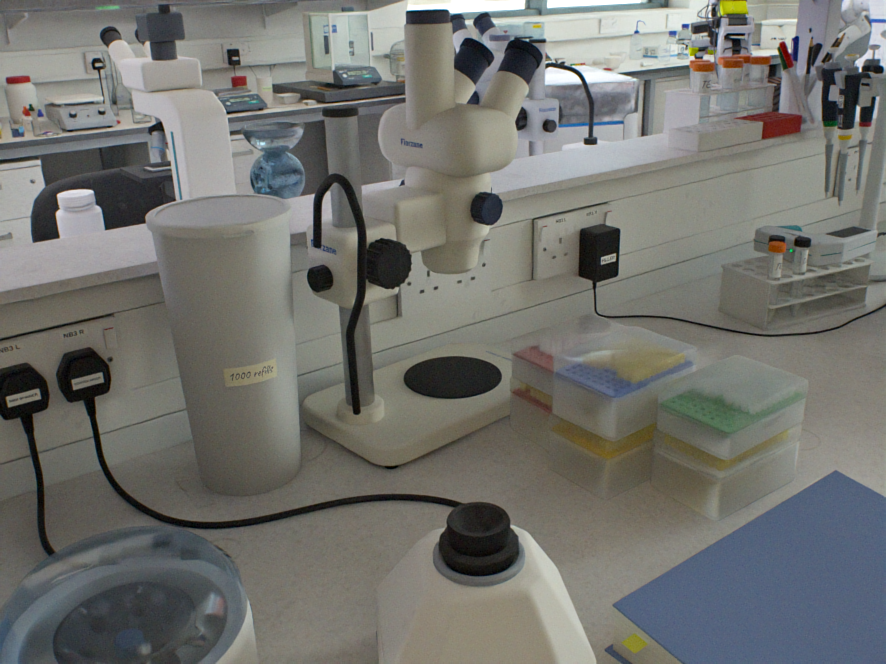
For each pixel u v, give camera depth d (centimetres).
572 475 91.3
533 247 130.1
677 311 134.8
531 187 116.4
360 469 93.6
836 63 143.8
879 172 145.0
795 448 87.7
